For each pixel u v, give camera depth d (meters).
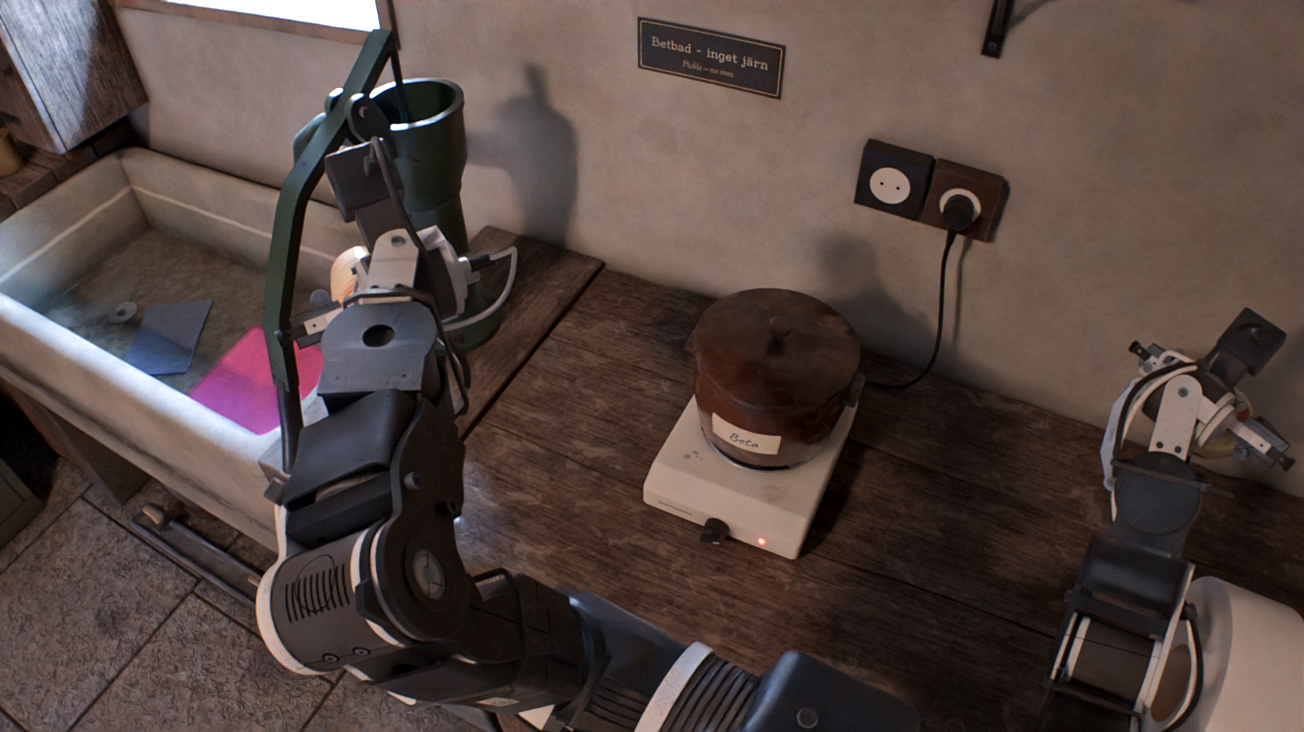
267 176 1.600
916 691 0.823
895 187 0.965
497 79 1.166
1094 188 0.871
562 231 1.322
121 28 1.492
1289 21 0.661
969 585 0.913
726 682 0.476
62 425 1.715
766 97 0.996
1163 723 0.678
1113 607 0.563
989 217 0.931
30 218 1.534
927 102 0.902
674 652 0.491
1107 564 0.560
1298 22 0.657
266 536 1.266
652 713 0.458
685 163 1.123
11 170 1.552
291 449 0.937
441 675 0.363
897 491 1.012
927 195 0.984
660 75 1.043
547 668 0.422
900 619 0.885
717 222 1.168
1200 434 0.555
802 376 0.871
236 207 1.585
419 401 0.398
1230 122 0.748
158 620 1.733
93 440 1.811
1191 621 0.557
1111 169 0.846
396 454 0.362
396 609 0.316
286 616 0.335
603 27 1.029
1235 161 0.770
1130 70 0.766
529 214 1.330
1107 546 0.562
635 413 1.104
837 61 0.920
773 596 0.910
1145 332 0.957
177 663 1.662
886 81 0.909
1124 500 0.558
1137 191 0.847
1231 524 0.959
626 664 0.478
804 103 0.978
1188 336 0.930
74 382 1.264
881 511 0.991
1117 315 0.962
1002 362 1.098
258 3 1.310
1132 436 1.070
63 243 1.625
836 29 0.893
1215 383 0.558
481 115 1.228
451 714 1.616
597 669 0.461
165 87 1.559
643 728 0.457
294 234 0.827
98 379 1.194
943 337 1.118
